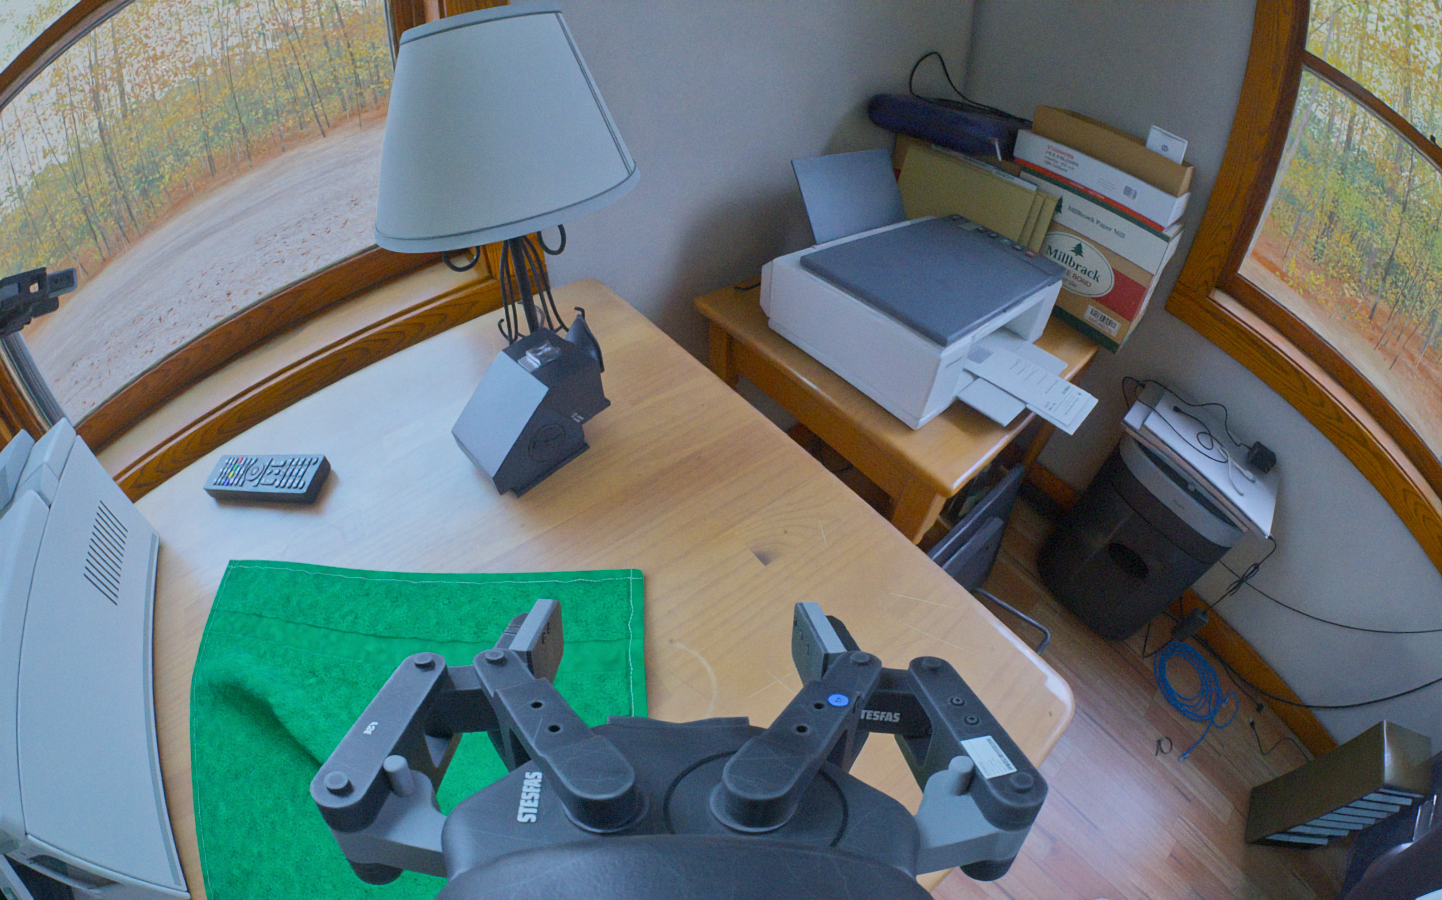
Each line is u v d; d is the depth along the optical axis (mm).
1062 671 978
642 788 77
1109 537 918
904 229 752
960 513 1255
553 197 341
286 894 156
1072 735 863
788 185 885
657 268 827
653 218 762
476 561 368
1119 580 921
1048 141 698
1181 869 553
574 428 429
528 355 410
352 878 182
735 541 390
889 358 611
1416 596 345
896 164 1000
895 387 624
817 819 71
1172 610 1045
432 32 256
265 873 161
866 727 119
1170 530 777
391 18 434
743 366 886
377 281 651
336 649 297
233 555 344
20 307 117
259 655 278
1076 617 1075
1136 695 901
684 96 654
